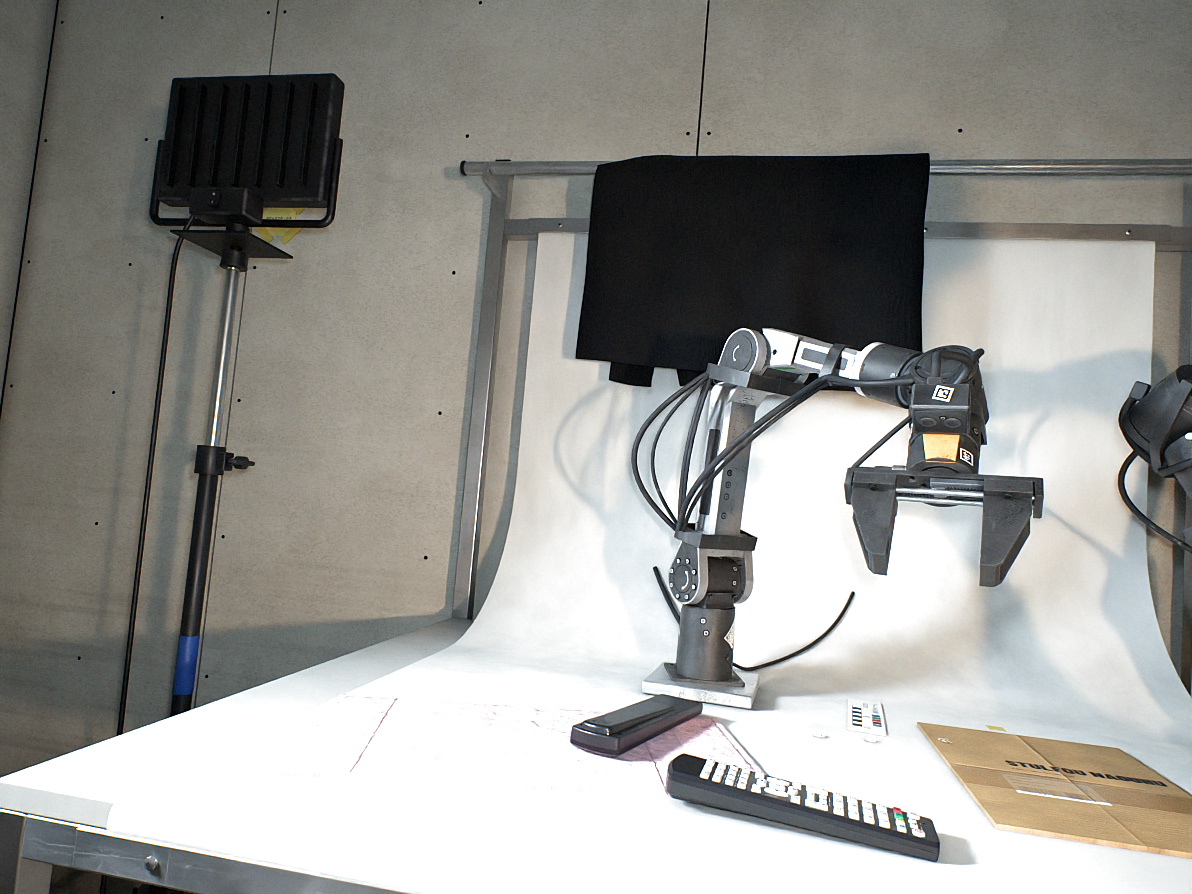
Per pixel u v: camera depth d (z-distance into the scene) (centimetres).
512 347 147.4
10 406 168.2
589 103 148.8
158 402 108.7
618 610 122.2
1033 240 124.5
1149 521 94.2
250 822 51.3
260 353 157.6
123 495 160.8
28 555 164.0
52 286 168.8
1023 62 134.2
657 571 126.5
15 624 163.1
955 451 63.1
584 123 148.6
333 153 110.2
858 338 120.7
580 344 127.6
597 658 110.2
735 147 142.6
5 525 165.7
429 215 153.1
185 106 114.8
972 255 126.1
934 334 126.1
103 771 57.8
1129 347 120.4
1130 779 74.5
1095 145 130.8
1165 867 55.9
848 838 55.0
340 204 157.1
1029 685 105.6
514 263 148.8
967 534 122.3
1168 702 102.2
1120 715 99.4
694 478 131.5
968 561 121.0
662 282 126.0
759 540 127.4
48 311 168.4
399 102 156.6
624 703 88.5
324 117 110.1
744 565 98.6
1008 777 72.0
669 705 80.4
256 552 153.9
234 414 157.5
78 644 159.8
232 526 155.4
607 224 128.4
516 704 84.4
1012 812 63.1
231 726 70.2
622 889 46.5
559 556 131.0
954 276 126.3
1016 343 123.6
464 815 54.8
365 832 50.9
